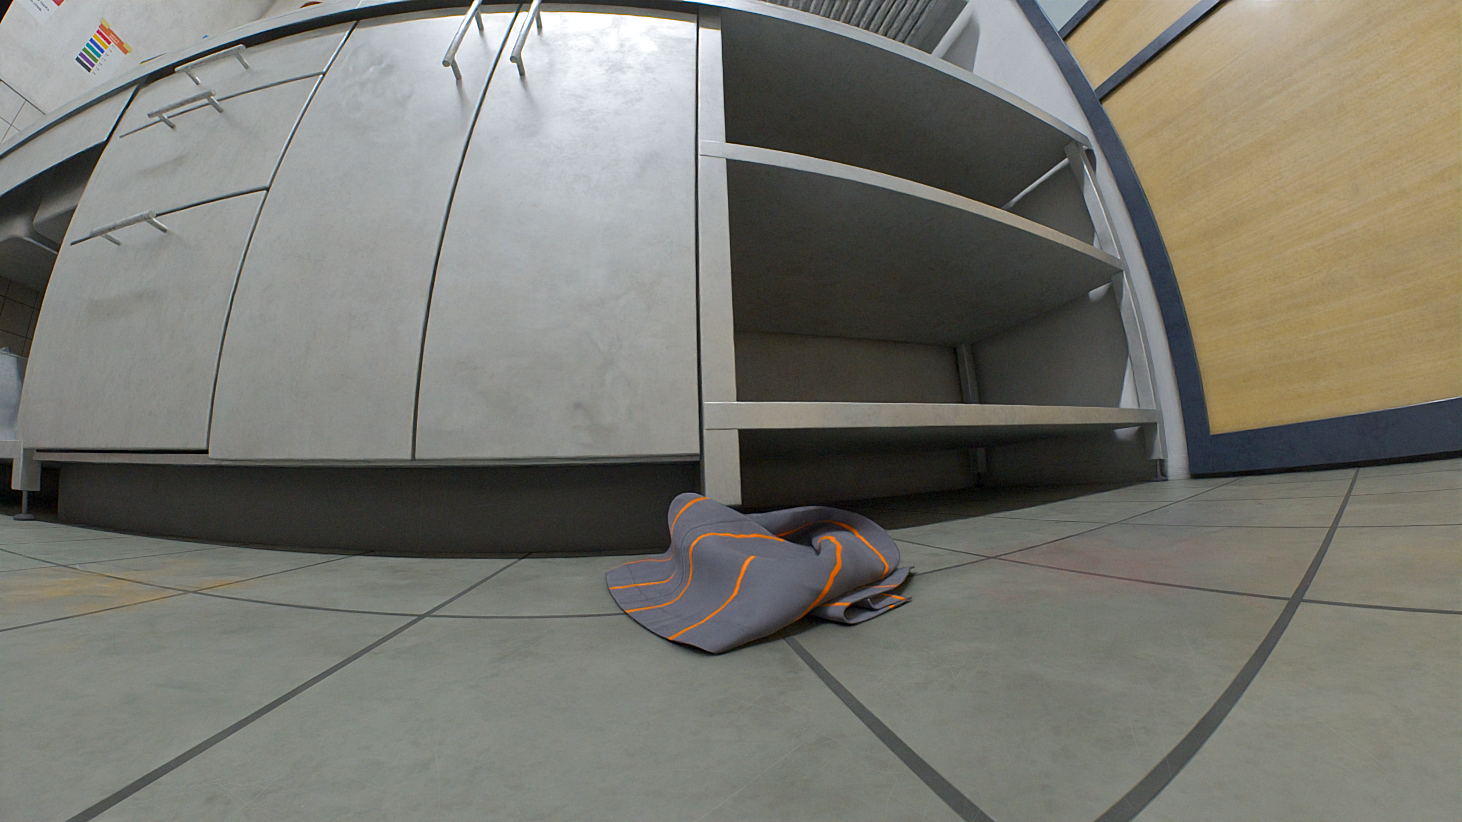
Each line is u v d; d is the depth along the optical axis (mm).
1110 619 133
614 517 436
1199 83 424
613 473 443
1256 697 56
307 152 321
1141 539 247
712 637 161
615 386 387
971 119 740
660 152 437
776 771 83
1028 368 1040
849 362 1187
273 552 286
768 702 117
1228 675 70
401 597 211
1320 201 288
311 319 311
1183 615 115
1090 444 849
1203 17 357
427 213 358
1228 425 504
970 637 148
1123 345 749
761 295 874
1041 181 909
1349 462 303
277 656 103
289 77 316
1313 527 150
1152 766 53
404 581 250
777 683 130
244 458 273
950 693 109
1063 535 316
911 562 300
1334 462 313
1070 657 113
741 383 1094
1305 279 342
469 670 129
